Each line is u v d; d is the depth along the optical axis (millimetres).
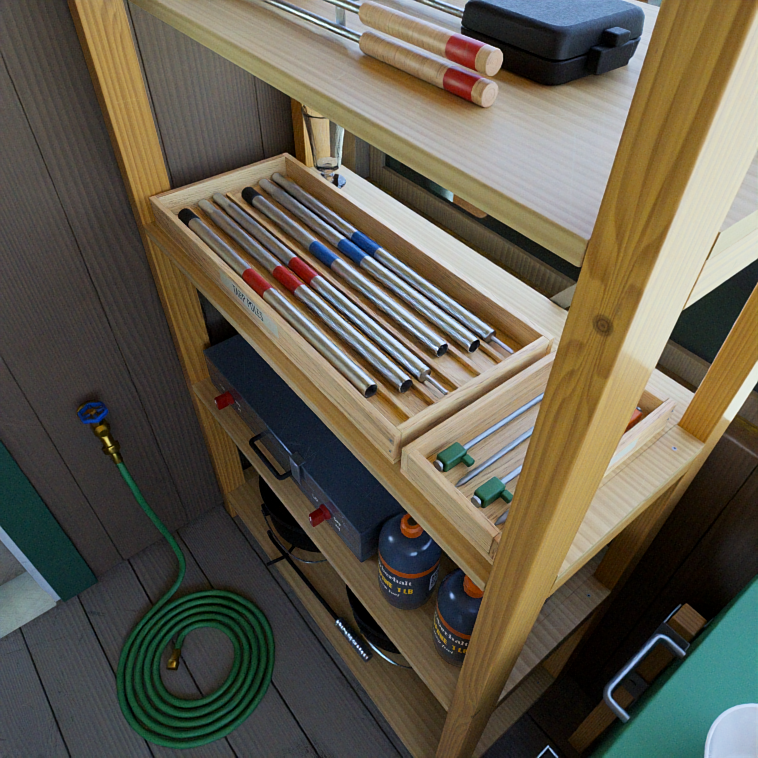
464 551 634
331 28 528
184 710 1375
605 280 324
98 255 1099
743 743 585
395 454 697
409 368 785
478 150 393
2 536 1327
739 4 222
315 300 866
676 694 634
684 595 1012
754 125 277
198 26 562
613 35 451
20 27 839
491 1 482
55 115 928
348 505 1012
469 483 681
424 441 677
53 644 1483
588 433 393
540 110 438
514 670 934
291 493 1148
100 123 974
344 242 969
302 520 1109
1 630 1501
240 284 859
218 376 1256
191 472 1603
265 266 935
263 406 1160
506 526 524
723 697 633
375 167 1245
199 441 1554
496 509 658
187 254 988
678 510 938
